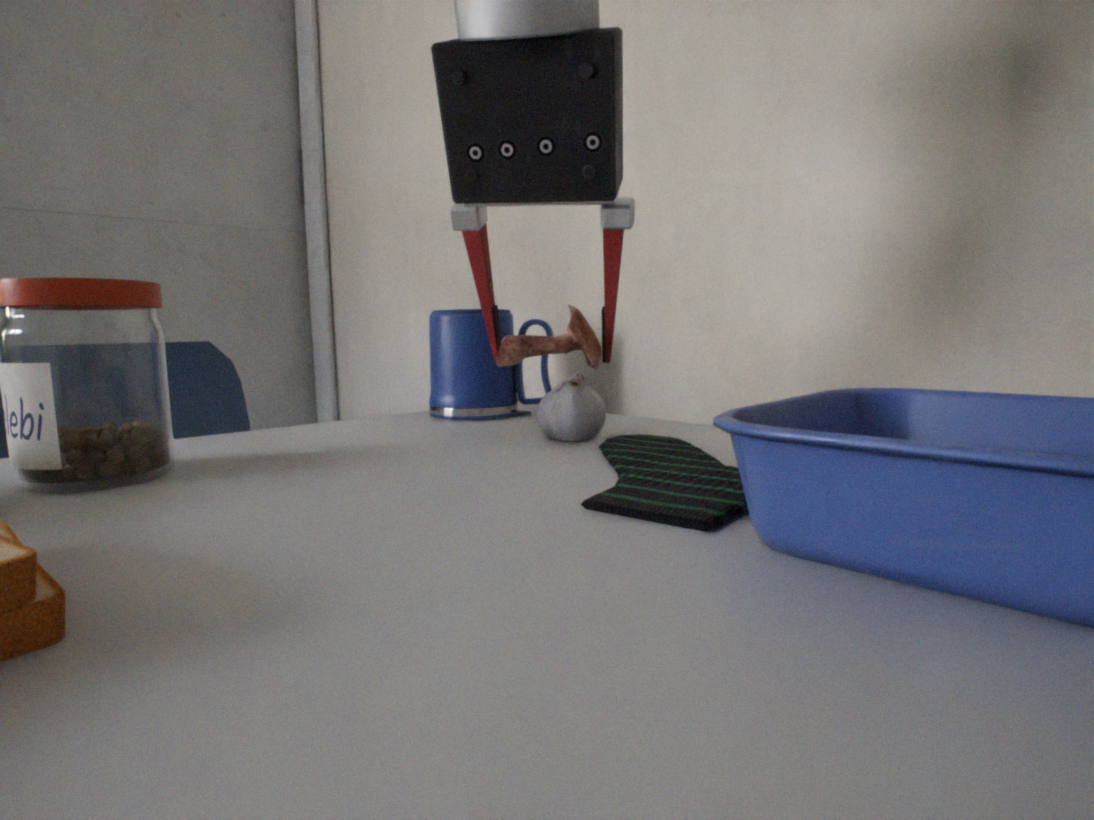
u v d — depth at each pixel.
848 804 0.108
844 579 0.206
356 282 1.063
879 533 0.194
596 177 0.285
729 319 0.550
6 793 0.112
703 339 0.572
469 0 0.251
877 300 0.459
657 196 0.593
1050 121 0.374
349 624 0.179
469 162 0.291
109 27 0.951
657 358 0.612
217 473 0.378
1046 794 0.109
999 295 0.403
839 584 0.202
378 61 0.942
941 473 0.175
